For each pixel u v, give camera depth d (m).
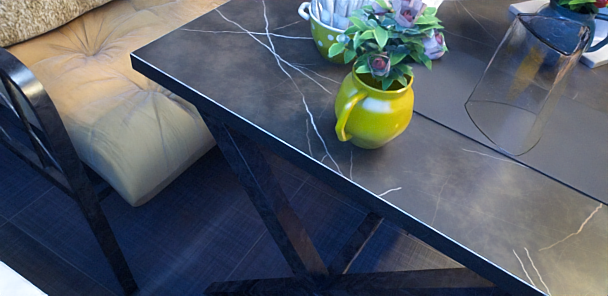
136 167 0.959
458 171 0.622
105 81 1.059
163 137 0.995
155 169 0.994
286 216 0.822
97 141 0.953
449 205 0.579
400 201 0.574
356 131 0.590
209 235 1.364
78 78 1.038
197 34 0.773
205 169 1.535
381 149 0.634
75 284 1.218
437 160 0.632
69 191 1.019
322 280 0.871
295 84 0.711
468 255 0.541
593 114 0.740
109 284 1.229
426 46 0.528
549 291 0.511
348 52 0.559
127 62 1.140
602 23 0.864
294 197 1.496
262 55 0.753
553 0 0.780
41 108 0.857
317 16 0.714
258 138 0.650
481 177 0.619
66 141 0.917
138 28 1.222
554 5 0.780
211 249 1.333
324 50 0.737
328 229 1.426
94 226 1.042
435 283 0.673
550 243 0.556
